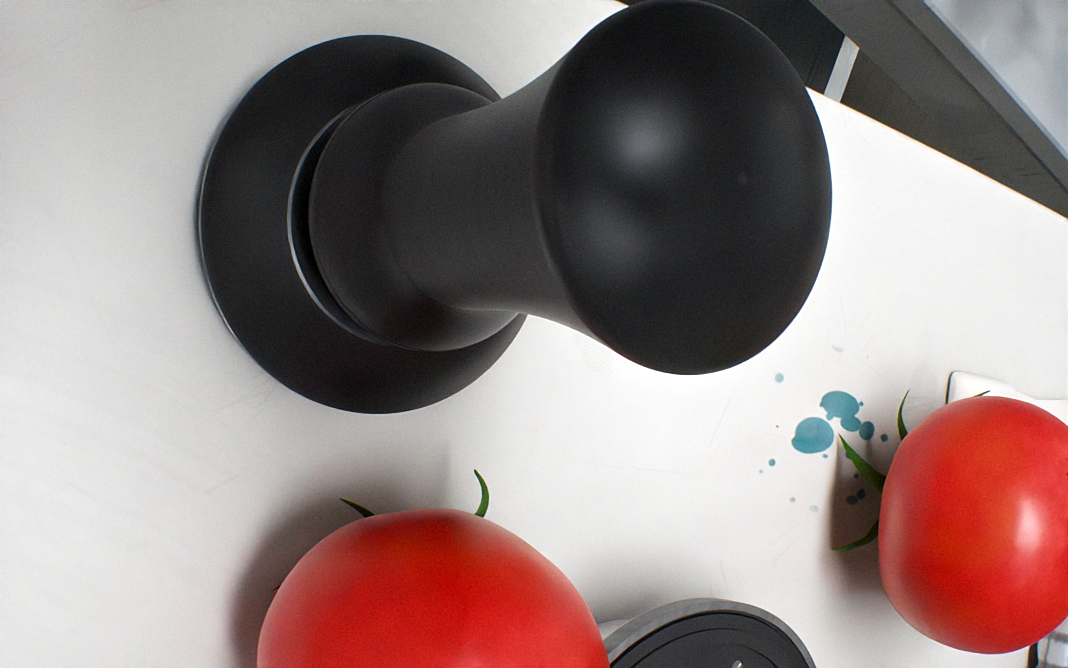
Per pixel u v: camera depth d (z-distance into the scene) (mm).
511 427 232
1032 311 330
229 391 200
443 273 158
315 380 195
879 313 290
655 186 116
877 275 290
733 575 266
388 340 182
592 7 239
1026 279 327
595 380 242
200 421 197
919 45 423
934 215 302
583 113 115
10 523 179
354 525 180
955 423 252
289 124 187
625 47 118
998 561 233
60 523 184
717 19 125
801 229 128
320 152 188
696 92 119
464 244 145
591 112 116
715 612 222
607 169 115
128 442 190
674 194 117
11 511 179
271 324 189
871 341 289
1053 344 337
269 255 186
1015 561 232
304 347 191
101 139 186
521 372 233
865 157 286
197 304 196
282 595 174
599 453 244
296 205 186
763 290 126
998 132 456
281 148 186
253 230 185
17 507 179
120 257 188
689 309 121
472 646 156
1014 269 324
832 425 282
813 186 130
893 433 295
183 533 196
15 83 177
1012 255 323
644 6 121
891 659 300
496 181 130
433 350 186
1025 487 234
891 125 1396
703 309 122
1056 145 440
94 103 185
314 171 187
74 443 185
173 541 195
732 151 120
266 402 204
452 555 167
